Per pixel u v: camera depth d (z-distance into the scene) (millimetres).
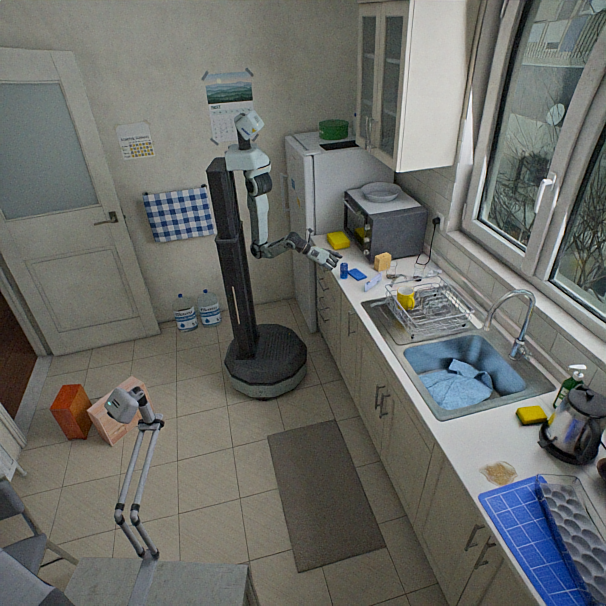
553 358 1640
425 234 2471
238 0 2392
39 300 2929
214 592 1286
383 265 2319
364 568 1909
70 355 3237
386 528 2056
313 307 3107
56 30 2277
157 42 2409
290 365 2685
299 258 3135
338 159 2504
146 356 3187
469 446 1395
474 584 1417
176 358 3154
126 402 1115
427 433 1603
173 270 3278
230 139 2830
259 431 2569
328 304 2756
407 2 1617
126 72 2455
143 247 3110
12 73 2195
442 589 1707
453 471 1344
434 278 2247
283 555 1975
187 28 2407
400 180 2659
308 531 2057
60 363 3166
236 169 2016
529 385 1596
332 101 2857
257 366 2666
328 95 2828
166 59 2470
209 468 2379
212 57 2526
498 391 1782
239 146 2028
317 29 2580
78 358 3204
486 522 1190
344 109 2908
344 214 2673
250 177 2072
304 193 2587
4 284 2843
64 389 2526
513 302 1820
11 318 3686
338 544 1998
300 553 1972
